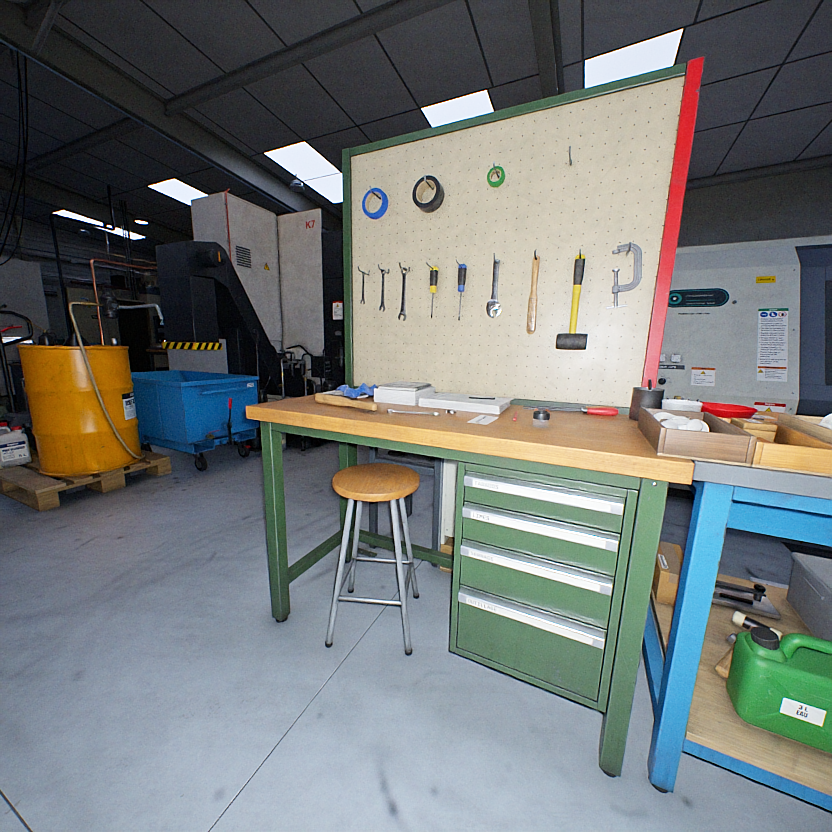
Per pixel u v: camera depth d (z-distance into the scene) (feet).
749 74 16.152
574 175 3.957
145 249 46.454
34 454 9.618
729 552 6.431
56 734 3.246
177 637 4.334
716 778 3.020
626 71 16.151
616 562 2.727
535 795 2.879
